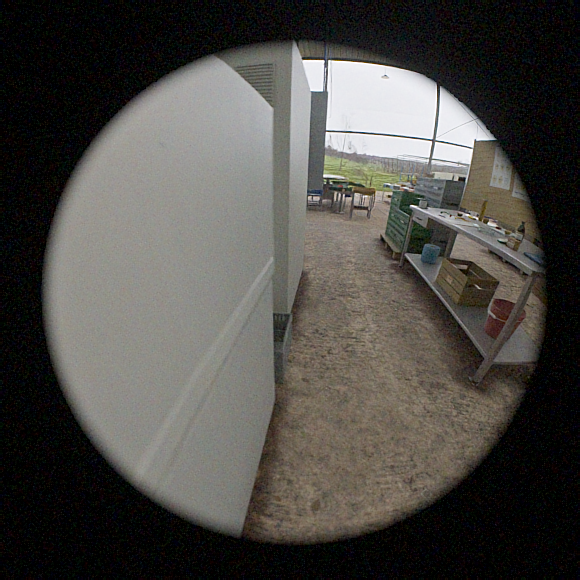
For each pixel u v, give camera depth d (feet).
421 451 3.391
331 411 4.122
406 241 9.915
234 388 1.774
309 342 5.814
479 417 3.840
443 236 10.611
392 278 9.480
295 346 5.668
